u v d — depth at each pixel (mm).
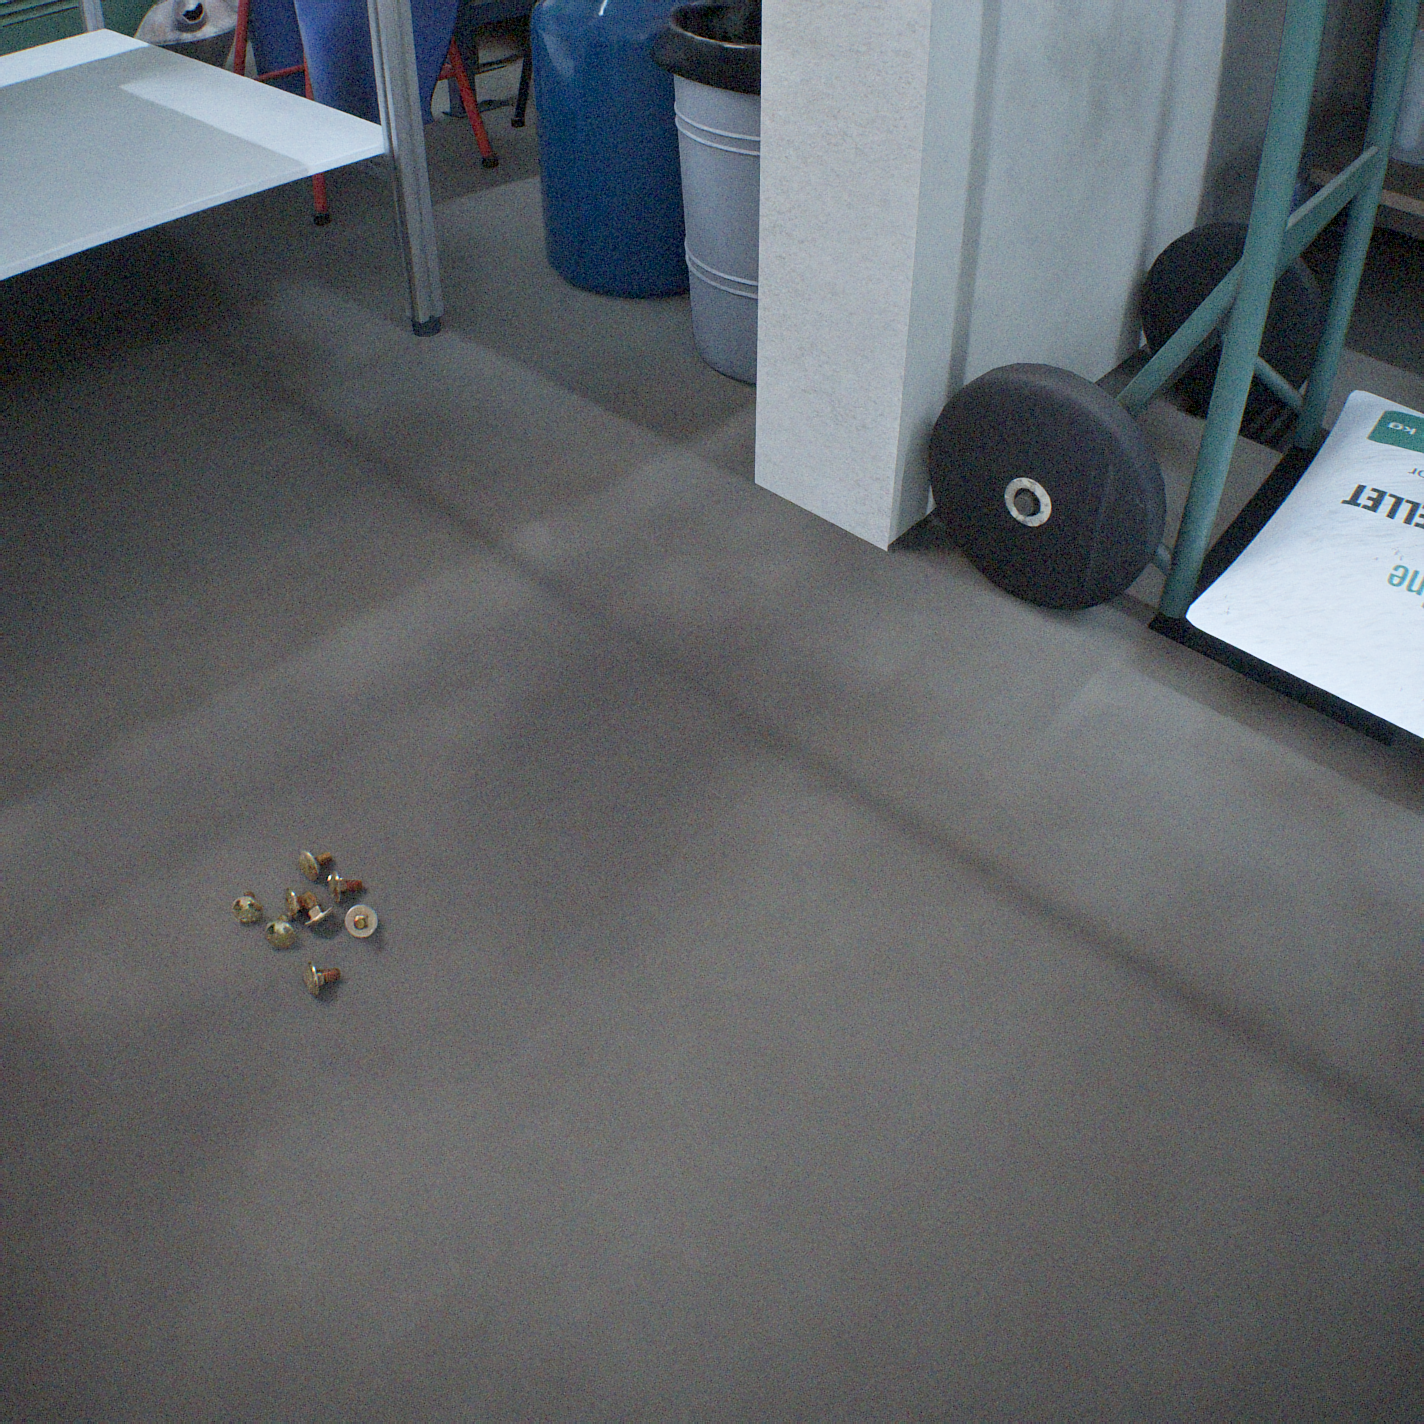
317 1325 454
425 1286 475
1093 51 943
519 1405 428
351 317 1373
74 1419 406
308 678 849
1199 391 1165
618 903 682
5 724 793
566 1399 431
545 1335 457
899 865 702
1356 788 728
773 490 1054
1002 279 959
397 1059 586
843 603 922
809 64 837
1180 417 1156
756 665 863
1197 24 1101
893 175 823
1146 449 803
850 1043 596
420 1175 527
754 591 937
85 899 665
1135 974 622
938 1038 596
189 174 1162
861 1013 612
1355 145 1281
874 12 778
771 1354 449
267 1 1754
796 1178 528
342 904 676
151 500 1049
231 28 2299
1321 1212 483
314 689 840
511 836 726
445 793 756
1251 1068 560
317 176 1613
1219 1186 503
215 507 1040
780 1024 608
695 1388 436
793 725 810
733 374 1221
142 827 719
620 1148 544
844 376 936
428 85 1663
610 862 709
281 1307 460
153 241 1609
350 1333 452
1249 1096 545
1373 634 736
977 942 650
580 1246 497
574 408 1185
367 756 784
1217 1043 576
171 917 659
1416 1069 544
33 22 2227
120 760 770
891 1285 476
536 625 903
